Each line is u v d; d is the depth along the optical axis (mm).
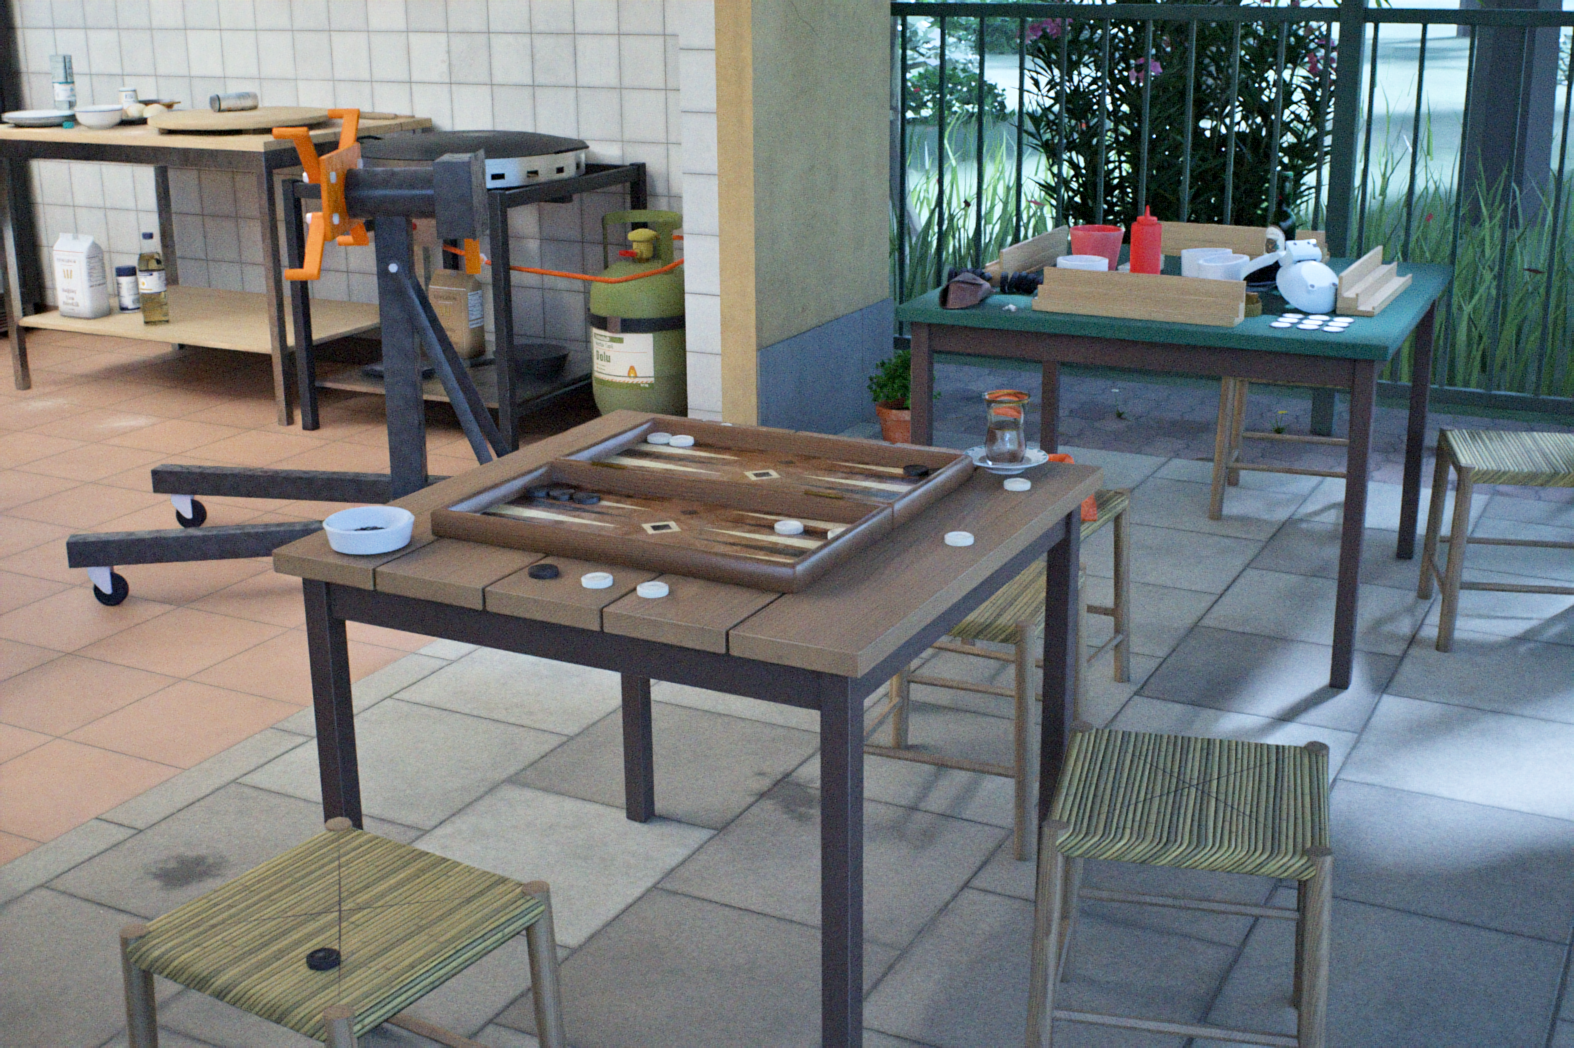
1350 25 4821
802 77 4761
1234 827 2094
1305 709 3328
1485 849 2811
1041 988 2136
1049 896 2105
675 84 5309
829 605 1974
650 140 5394
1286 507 4500
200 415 5474
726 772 3100
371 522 2219
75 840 2879
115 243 6470
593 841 2867
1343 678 3407
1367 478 3306
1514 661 3536
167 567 4141
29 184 6587
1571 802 2960
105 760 3162
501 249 4820
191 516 4392
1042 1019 2147
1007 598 2826
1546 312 4810
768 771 3103
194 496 4671
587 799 3007
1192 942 2562
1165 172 5751
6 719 3332
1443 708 3326
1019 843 2787
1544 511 4451
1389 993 2431
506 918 1919
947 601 2034
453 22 5594
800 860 2802
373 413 5475
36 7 6350
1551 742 3180
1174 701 3369
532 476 2366
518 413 4994
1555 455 3568
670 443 2574
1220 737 3216
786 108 4706
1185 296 3407
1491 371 4912
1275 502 4540
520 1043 2341
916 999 2432
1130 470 4822
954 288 3531
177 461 4989
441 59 5649
